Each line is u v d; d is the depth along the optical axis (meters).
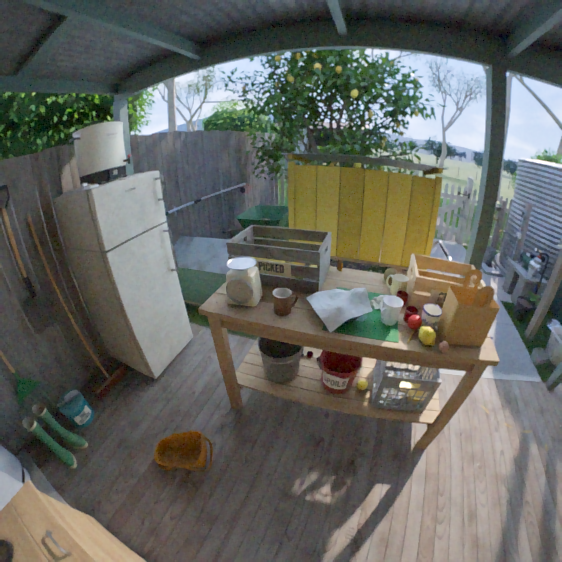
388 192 1.404
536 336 1.858
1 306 0.959
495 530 0.631
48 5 0.317
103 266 1.293
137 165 1.903
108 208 1.180
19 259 1.028
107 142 1.172
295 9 0.780
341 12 0.659
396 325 1.020
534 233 2.399
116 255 1.301
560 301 1.980
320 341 1.065
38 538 0.349
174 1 0.612
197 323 2.415
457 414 1.376
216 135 2.890
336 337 0.984
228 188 3.225
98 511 0.826
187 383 1.782
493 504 0.758
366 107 2.122
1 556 0.256
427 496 0.940
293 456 1.292
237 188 3.672
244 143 3.583
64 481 0.915
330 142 2.306
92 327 1.735
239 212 3.867
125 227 1.328
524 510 0.651
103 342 1.853
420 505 0.904
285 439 1.397
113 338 1.706
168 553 0.719
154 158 2.070
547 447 0.902
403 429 1.370
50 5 0.320
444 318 0.919
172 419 1.494
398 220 1.463
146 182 1.405
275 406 1.620
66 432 1.148
